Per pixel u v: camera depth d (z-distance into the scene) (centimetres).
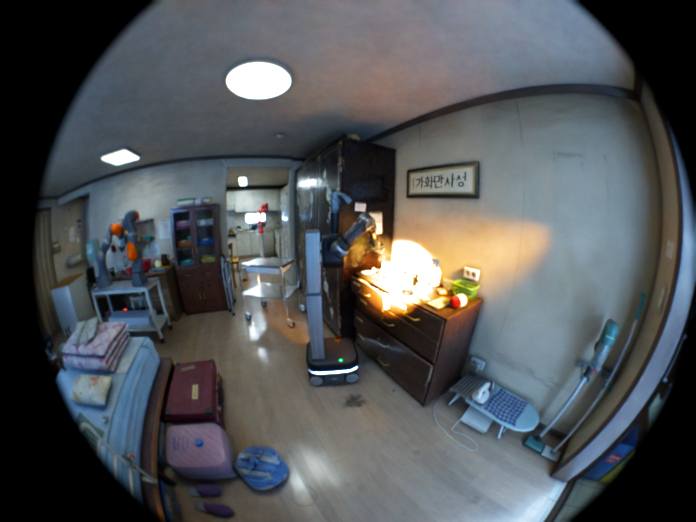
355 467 76.5
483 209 123.4
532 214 93.9
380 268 209.4
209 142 170.9
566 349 73.6
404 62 79.8
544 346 87.6
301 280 316.7
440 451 83.6
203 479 38.4
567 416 58.5
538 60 41.2
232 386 125.7
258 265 218.6
